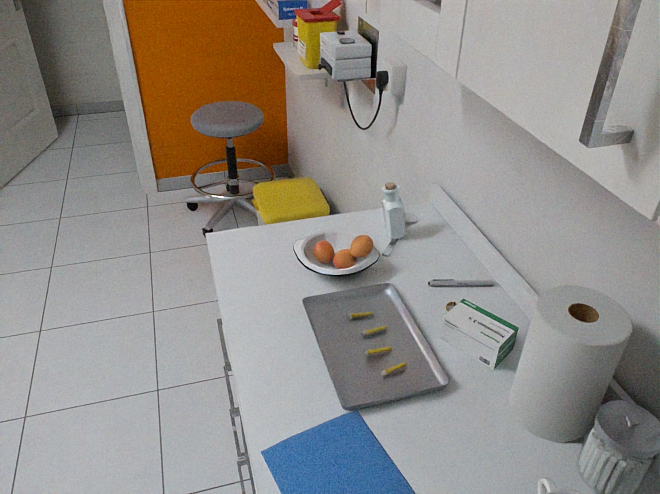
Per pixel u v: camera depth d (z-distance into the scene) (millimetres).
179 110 3074
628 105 396
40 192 3277
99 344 2295
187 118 3111
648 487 824
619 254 889
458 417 920
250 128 2698
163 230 2973
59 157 3641
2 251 2804
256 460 852
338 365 1008
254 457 856
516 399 906
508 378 989
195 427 1976
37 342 2300
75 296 2535
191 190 3317
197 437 1943
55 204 3171
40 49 3906
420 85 1490
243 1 2858
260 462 849
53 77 4027
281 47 2231
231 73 3041
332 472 832
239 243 1312
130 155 3676
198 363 2218
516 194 1138
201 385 2129
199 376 2164
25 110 3493
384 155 1827
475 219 1315
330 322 1098
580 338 773
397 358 1024
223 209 2949
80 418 2000
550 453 868
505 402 946
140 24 2785
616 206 880
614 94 407
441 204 1412
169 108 3053
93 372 2174
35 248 2828
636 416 771
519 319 1113
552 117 477
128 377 2156
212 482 1807
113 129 4004
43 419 1995
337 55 1726
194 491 1781
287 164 3426
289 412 924
